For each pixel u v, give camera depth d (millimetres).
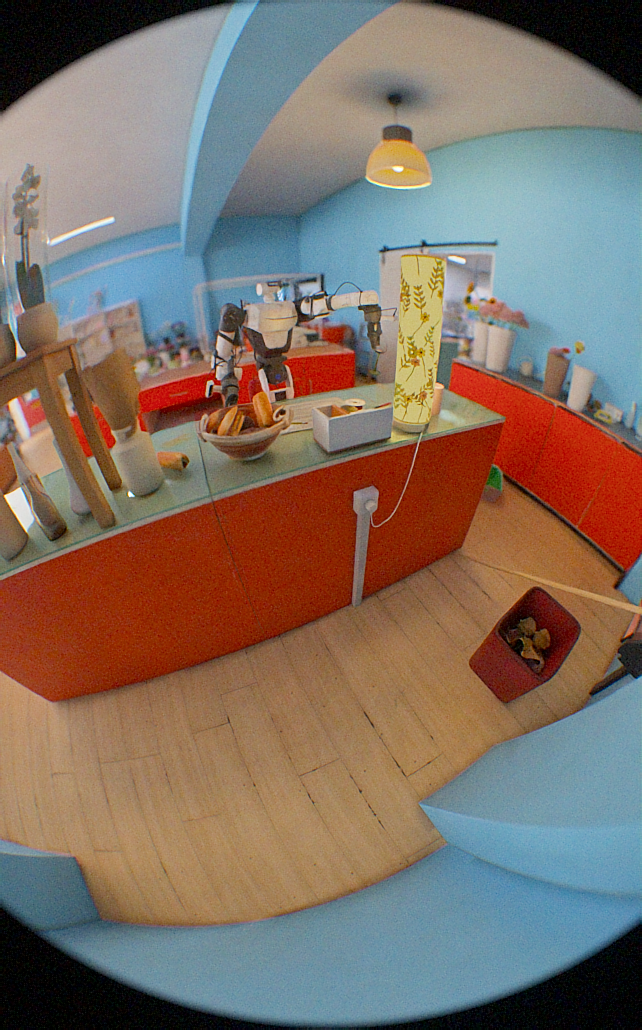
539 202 1178
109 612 829
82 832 421
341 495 1034
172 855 500
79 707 945
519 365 2352
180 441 1094
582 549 1736
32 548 622
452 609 1486
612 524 1496
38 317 355
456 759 884
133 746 873
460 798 558
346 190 3073
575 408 1555
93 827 472
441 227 2254
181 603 972
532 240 1510
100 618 821
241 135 790
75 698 977
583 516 1730
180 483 855
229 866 517
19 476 564
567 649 885
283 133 1354
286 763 919
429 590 1594
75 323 3856
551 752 430
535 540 1845
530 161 900
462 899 218
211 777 836
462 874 335
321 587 1317
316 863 566
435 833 635
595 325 1455
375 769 894
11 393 370
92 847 378
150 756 856
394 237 2920
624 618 1230
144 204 2304
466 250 2186
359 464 988
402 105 801
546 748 476
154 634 996
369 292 1098
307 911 362
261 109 538
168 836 571
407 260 695
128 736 905
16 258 1602
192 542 850
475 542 1865
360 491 1052
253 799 782
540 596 1141
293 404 1317
